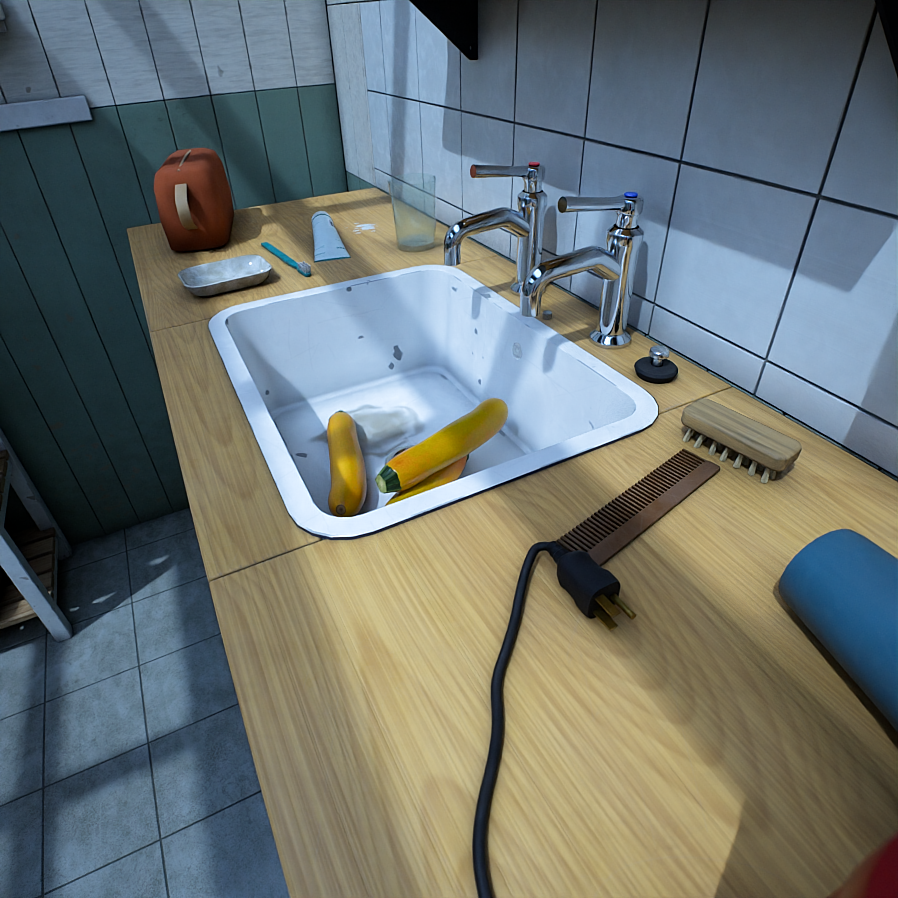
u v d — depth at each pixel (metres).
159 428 1.553
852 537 0.334
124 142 1.184
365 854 0.268
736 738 0.305
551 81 0.687
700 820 0.274
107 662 1.311
